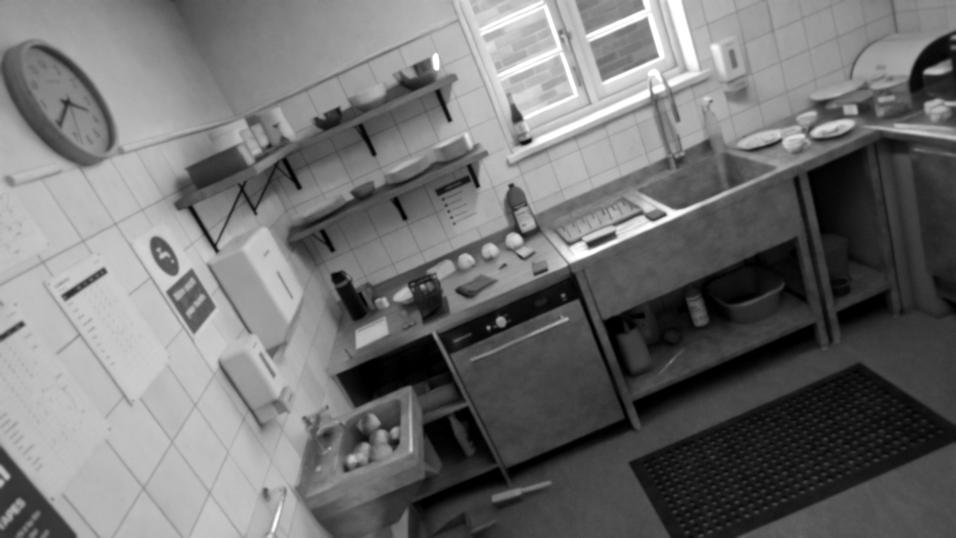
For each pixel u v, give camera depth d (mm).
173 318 1482
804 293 2773
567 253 2461
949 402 2143
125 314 1294
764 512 2049
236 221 2148
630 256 2386
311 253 2873
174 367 1397
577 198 2908
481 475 2860
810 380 2537
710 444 2432
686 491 2268
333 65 2609
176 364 1410
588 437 2762
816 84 2866
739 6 2708
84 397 1074
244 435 1575
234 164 1772
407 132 2738
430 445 2776
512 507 2585
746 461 2278
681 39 2825
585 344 2506
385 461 1728
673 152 2901
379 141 2737
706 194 2874
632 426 2740
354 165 2760
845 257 2698
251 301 1825
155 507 1137
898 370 2381
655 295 2455
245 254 1777
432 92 2691
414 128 2735
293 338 2208
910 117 2274
